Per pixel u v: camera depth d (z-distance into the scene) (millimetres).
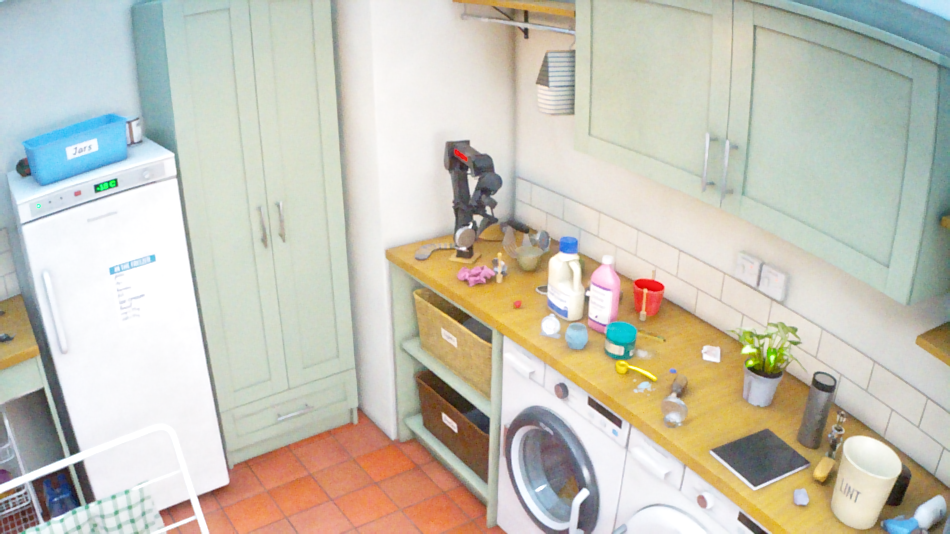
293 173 2781
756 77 1552
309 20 2414
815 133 1487
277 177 2751
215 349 3055
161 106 2496
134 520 1919
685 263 2439
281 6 2329
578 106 2148
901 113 1237
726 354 2310
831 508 1757
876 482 1593
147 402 2889
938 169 1258
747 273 2196
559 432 2436
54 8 2272
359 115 2701
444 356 3031
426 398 3264
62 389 2677
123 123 2306
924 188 1280
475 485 3116
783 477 1853
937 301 1637
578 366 2252
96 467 2926
